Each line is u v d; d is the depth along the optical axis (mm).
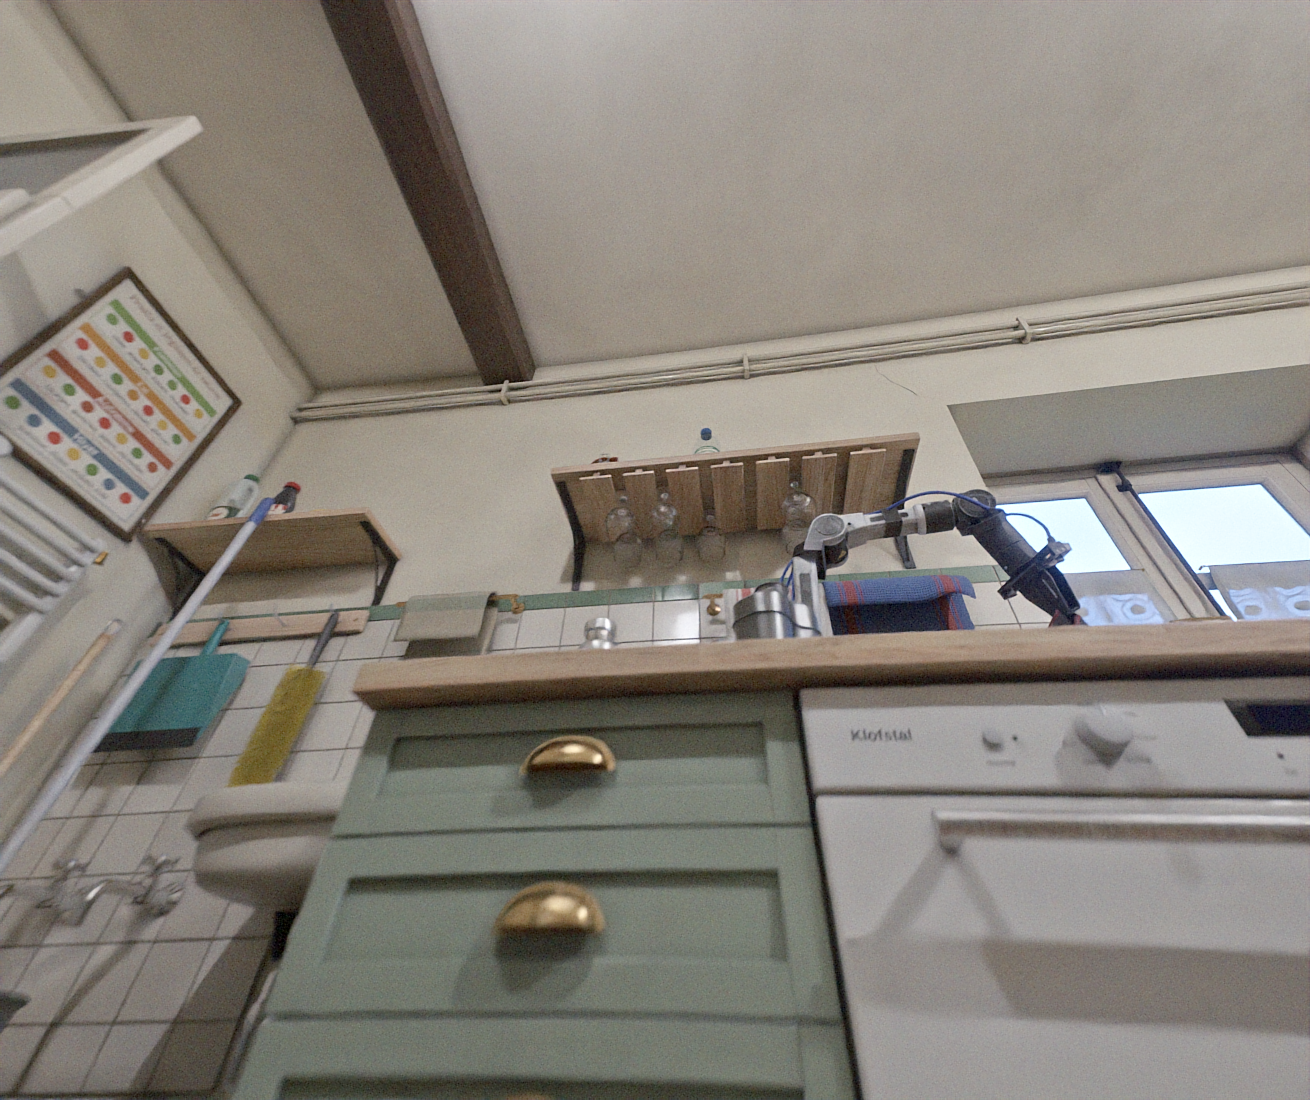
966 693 639
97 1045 1079
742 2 1536
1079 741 595
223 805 943
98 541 1492
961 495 1050
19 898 1142
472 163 1806
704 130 1727
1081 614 1647
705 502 1547
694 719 678
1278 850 526
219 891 935
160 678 1471
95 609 1554
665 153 1770
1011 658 632
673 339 2200
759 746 656
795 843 584
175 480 1774
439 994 552
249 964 1119
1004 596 1096
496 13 1564
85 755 1169
